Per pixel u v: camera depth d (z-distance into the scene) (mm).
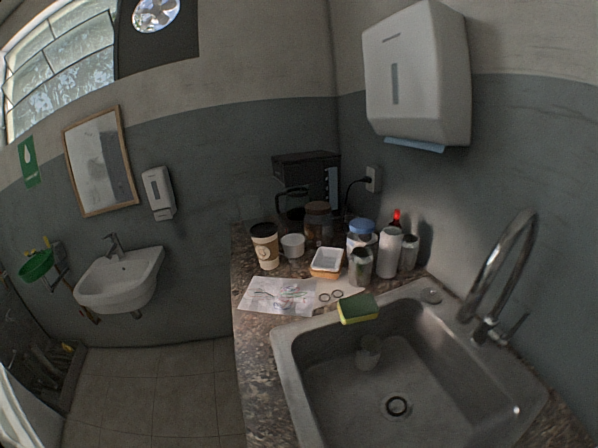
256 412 306
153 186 828
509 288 287
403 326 580
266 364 407
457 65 304
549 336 216
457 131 369
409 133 476
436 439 281
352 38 702
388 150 723
